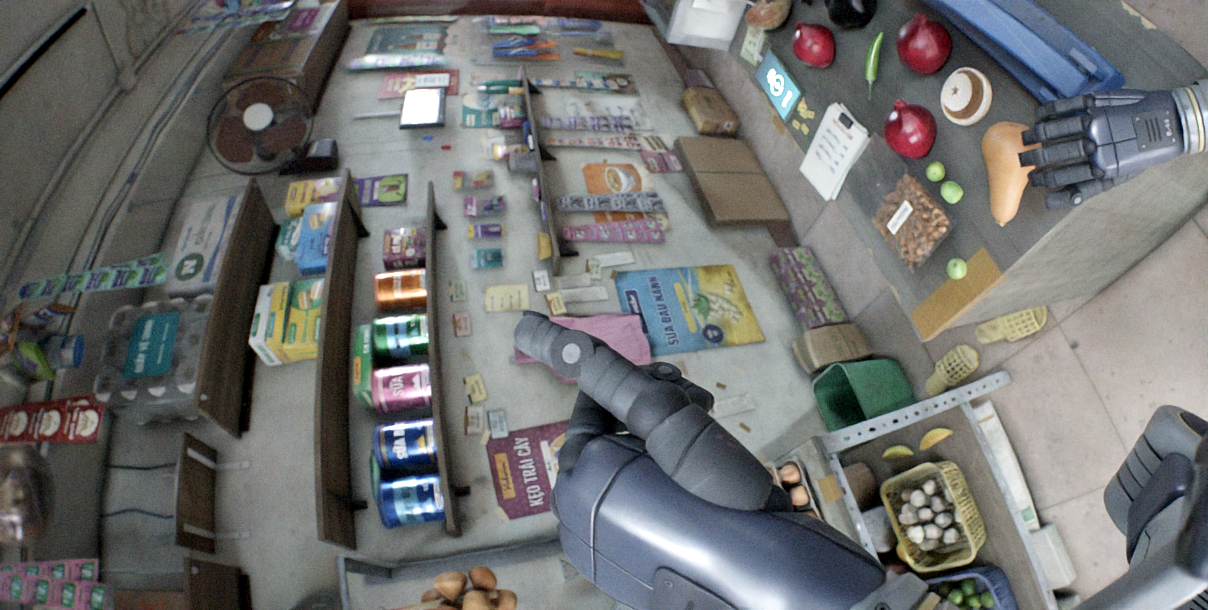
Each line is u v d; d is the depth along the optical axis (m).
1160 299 0.761
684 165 2.111
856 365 1.503
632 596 0.136
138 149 1.082
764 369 1.648
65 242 0.781
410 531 1.048
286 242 1.185
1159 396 0.770
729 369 1.608
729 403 1.527
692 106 2.373
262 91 1.252
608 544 0.131
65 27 0.621
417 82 2.001
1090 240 0.533
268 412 1.070
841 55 0.693
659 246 1.833
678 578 0.118
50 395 0.612
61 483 0.578
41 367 0.490
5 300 0.510
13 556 0.382
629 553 0.127
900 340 1.570
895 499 1.262
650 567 0.124
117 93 1.020
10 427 0.411
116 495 0.750
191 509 0.770
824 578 0.107
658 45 2.866
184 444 0.804
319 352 1.012
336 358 1.117
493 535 1.112
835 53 0.705
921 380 1.494
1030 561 0.855
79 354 0.629
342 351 1.179
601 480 0.131
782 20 0.776
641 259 1.771
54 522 0.518
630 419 0.145
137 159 1.061
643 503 0.126
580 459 0.137
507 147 1.865
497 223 1.678
